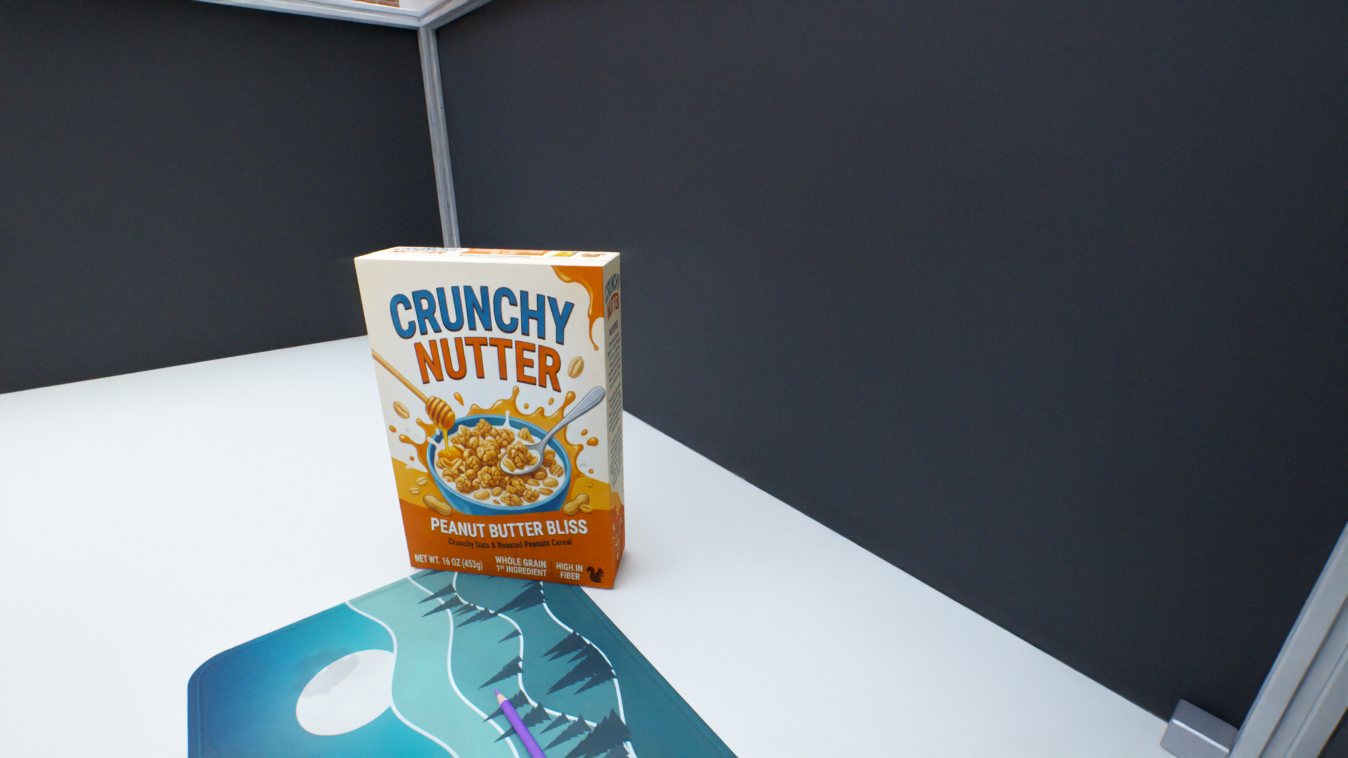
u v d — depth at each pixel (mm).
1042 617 461
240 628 485
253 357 1144
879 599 520
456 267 438
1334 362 309
